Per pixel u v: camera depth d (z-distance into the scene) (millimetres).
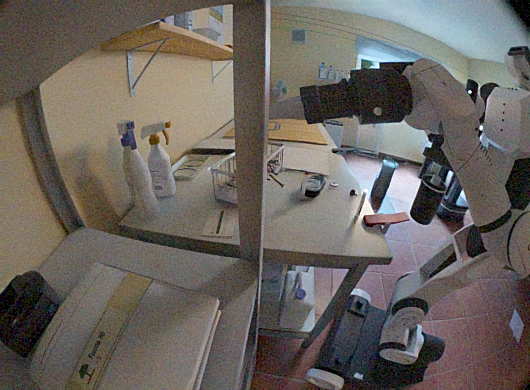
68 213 339
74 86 286
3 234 166
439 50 1784
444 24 1037
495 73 958
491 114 205
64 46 95
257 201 247
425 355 524
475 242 313
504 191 112
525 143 99
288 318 799
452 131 154
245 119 191
